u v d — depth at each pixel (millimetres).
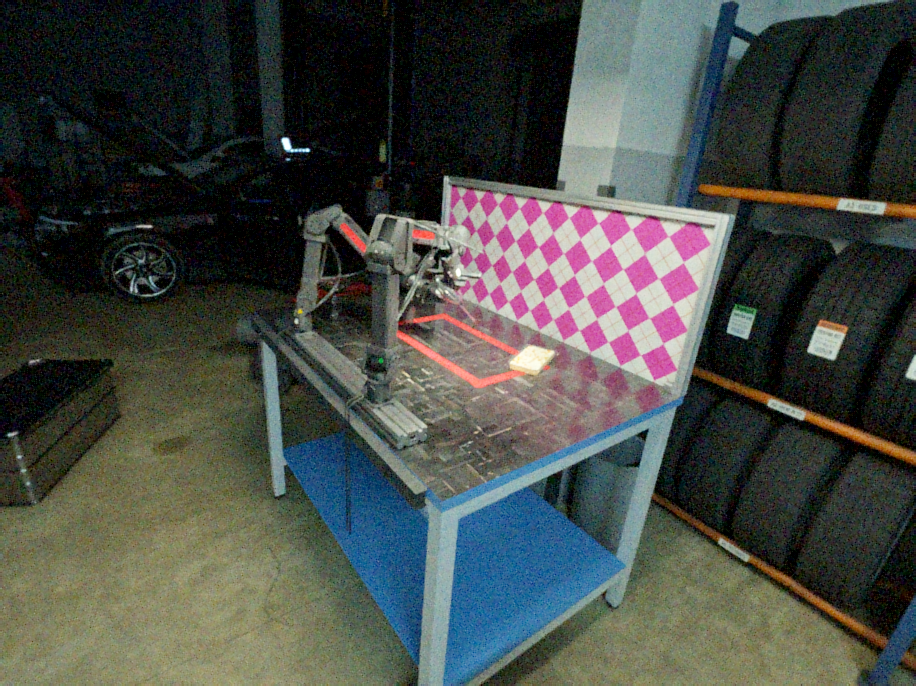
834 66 1398
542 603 1529
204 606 1682
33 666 1448
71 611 1624
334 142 16549
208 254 4800
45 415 2107
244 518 2091
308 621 1661
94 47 12691
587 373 1585
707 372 1979
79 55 12572
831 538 1595
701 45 1784
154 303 4627
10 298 4455
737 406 1959
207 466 2401
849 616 1703
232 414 2872
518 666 1568
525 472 1089
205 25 10017
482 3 9216
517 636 1416
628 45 1591
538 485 2320
